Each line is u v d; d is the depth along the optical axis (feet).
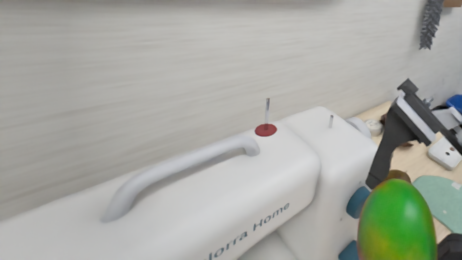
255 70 1.930
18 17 1.133
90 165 1.455
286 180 1.000
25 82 1.205
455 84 5.783
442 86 5.183
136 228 0.758
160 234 0.756
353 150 1.252
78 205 0.798
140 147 1.577
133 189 0.773
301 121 1.378
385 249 0.646
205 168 0.955
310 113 1.459
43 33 1.184
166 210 0.808
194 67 1.620
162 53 1.479
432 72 4.532
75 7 1.212
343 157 1.197
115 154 1.508
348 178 1.164
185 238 0.772
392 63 3.391
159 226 0.768
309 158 1.098
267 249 1.374
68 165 1.398
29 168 1.316
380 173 0.751
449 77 5.308
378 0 2.713
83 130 1.380
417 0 3.300
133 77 1.430
